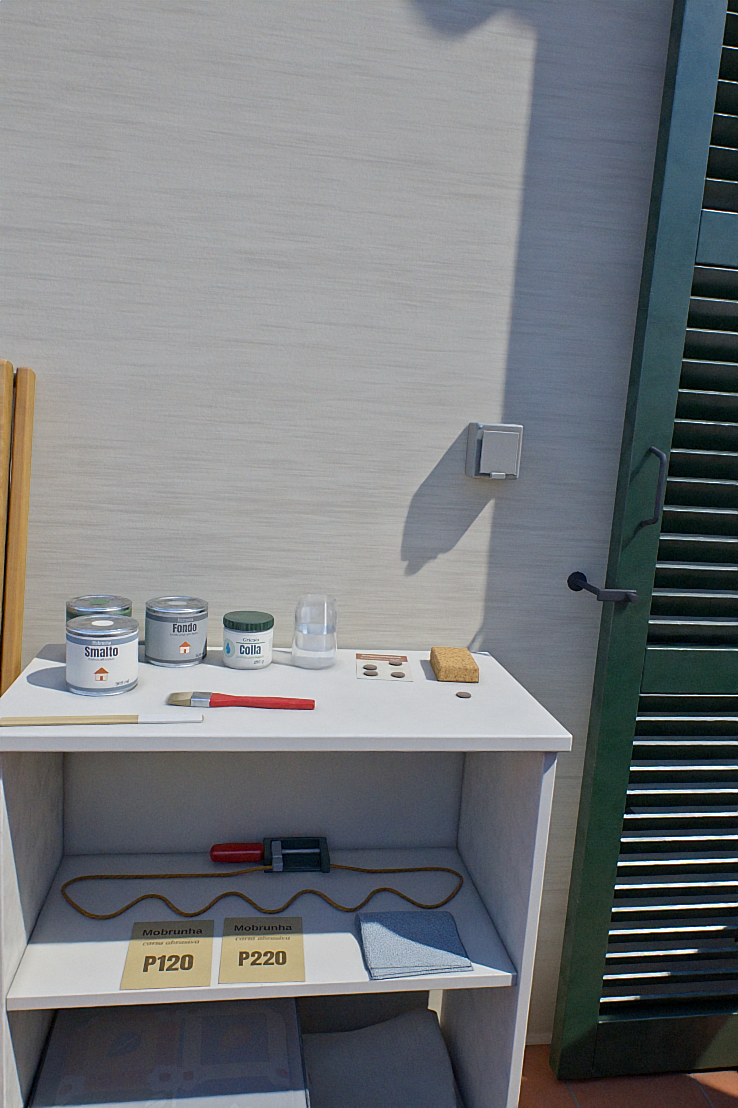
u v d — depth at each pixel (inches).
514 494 53.85
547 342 52.38
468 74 48.76
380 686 46.53
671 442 50.65
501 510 53.91
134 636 42.97
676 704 54.77
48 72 45.37
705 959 59.51
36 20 44.84
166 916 46.82
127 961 42.76
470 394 52.22
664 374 49.77
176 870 51.52
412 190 49.45
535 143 50.07
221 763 52.95
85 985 40.86
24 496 46.47
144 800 52.60
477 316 51.40
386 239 49.73
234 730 38.72
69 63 45.45
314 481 51.68
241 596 52.28
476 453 50.95
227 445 50.46
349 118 48.18
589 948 56.29
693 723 54.74
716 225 48.64
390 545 53.18
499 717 42.82
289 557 52.30
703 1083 59.16
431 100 48.70
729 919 62.51
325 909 48.49
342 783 54.49
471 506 53.55
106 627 42.49
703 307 49.77
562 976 57.46
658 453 49.38
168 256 48.01
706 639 54.65
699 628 53.57
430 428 52.21
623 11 49.48
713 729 55.65
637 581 51.94
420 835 56.06
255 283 49.02
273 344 49.81
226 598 52.15
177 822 53.20
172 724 38.95
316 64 47.39
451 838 56.46
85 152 46.36
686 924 61.99
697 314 50.11
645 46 50.04
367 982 42.61
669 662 53.35
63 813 51.93
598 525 55.15
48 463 49.04
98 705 40.75
